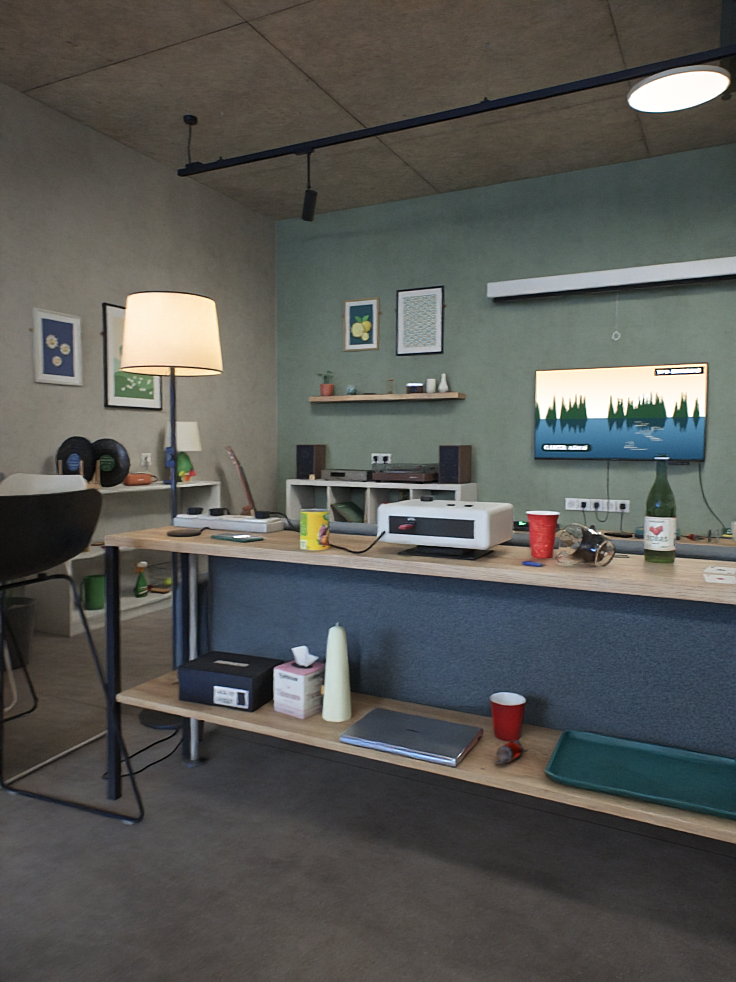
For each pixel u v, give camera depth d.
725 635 1.728
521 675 1.964
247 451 5.933
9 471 3.979
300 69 3.714
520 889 1.735
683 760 1.704
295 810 2.096
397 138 4.533
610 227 4.972
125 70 3.736
